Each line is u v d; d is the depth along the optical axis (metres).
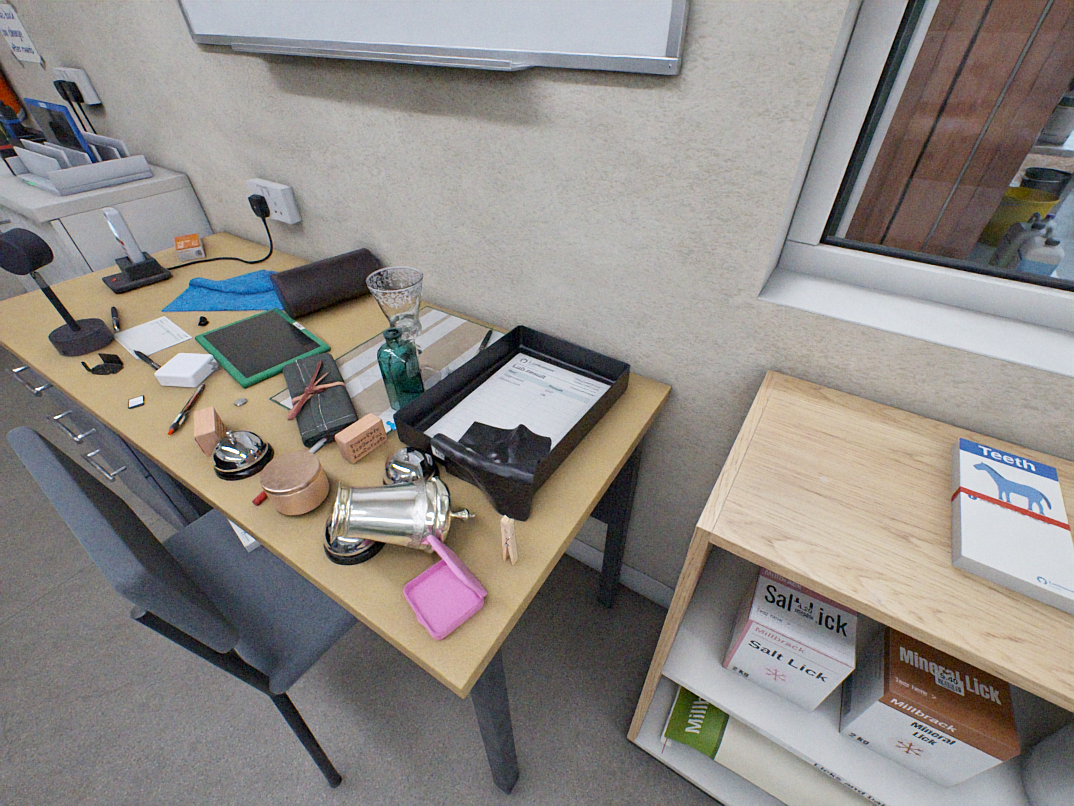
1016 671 0.430
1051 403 0.611
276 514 0.680
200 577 0.891
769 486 0.594
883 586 0.492
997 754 0.594
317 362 0.921
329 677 1.195
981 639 0.451
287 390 0.896
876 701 0.650
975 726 0.595
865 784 0.686
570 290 0.920
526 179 0.840
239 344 0.995
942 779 0.674
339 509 0.553
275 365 0.938
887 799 0.673
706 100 0.632
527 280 0.964
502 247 0.952
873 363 0.699
